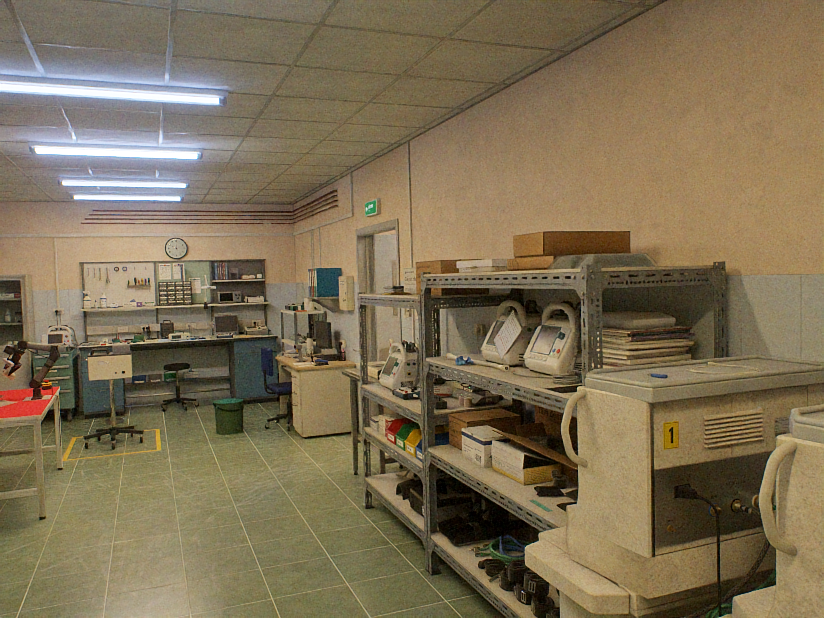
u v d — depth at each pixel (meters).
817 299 2.239
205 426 7.803
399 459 4.156
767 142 2.392
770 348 2.417
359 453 6.399
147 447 6.873
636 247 3.054
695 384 1.726
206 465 6.130
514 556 3.354
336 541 4.263
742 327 2.527
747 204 2.483
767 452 1.845
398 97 4.214
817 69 2.204
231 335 9.017
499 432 3.260
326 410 7.123
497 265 3.162
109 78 3.658
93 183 6.958
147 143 5.366
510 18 2.966
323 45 3.240
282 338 9.034
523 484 3.007
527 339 3.229
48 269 8.819
